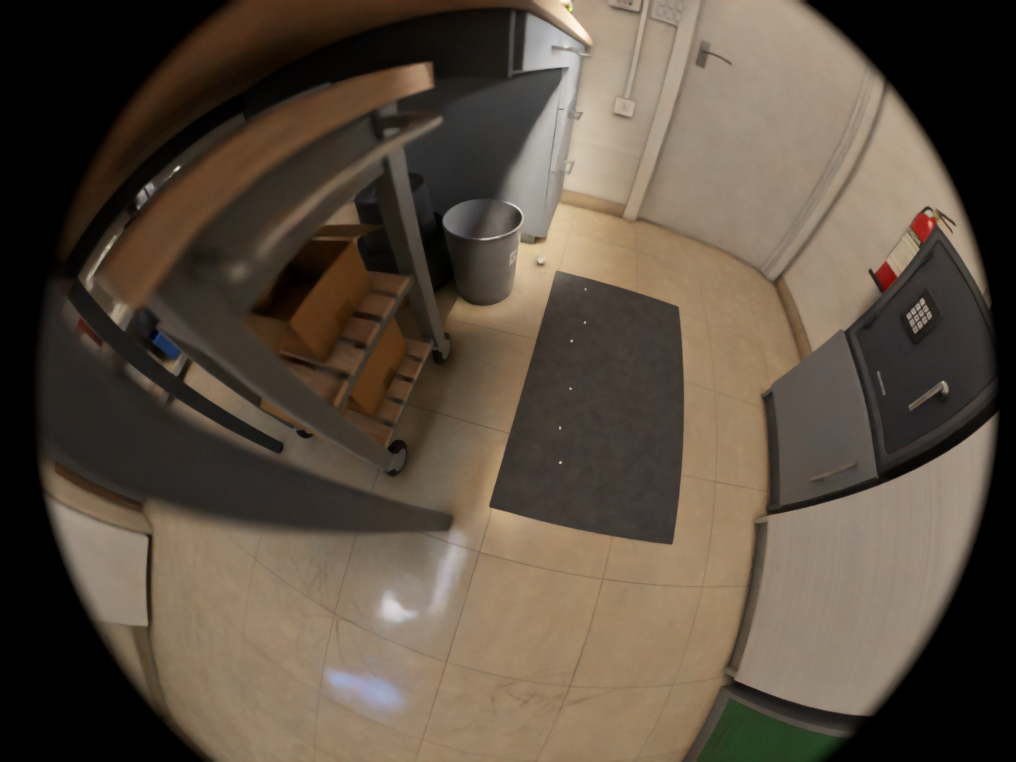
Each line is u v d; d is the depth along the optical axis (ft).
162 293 0.335
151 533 1.539
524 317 3.273
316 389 1.321
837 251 2.375
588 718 1.468
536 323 3.243
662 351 3.161
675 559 2.186
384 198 1.272
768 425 2.812
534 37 0.711
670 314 3.436
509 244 2.612
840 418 1.577
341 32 0.417
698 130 2.689
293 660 1.472
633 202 4.078
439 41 0.652
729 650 1.677
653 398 2.887
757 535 2.238
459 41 0.656
